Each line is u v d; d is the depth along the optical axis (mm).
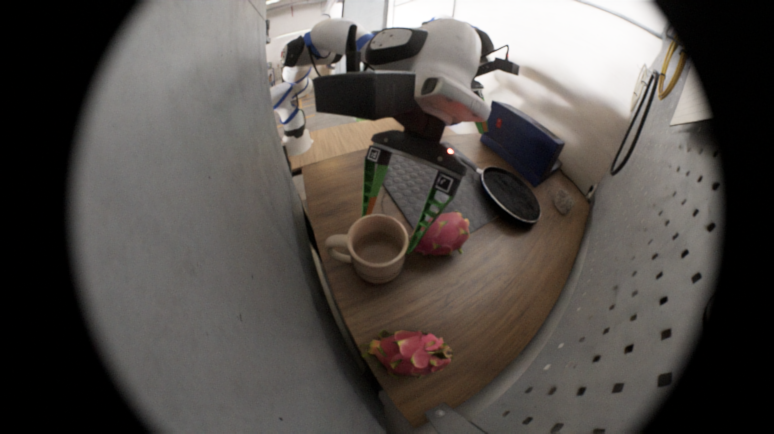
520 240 373
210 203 76
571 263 320
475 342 227
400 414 224
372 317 258
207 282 51
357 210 401
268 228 205
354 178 471
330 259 320
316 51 316
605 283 92
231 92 103
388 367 167
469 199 443
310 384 94
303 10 2713
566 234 392
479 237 375
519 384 91
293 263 273
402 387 175
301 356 121
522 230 394
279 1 1618
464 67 159
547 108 676
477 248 356
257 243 153
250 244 134
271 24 2506
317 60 364
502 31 588
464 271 321
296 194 577
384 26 1586
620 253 86
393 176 477
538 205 432
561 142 401
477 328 244
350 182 460
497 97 1003
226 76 80
